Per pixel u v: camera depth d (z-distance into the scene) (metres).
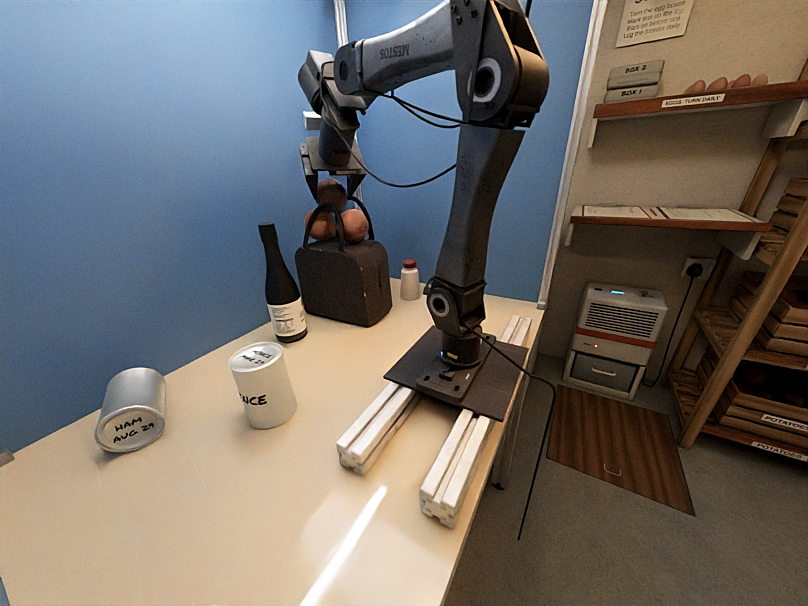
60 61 0.397
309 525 0.327
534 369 1.676
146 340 0.544
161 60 0.484
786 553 0.873
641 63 1.026
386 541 0.310
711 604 0.783
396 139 0.815
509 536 0.944
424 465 0.385
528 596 0.814
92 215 0.452
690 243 1.261
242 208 0.647
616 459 1.164
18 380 0.422
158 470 0.396
